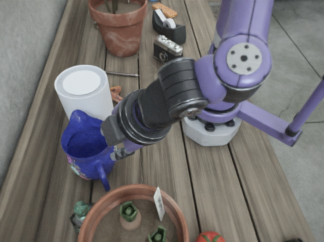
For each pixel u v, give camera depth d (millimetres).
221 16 388
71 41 753
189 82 207
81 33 886
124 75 766
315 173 1507
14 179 395
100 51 844
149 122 253
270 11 223
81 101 494
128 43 780
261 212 497
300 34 2529
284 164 1543
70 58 732
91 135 537
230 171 555
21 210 410
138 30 767
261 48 195
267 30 217
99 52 840
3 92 423
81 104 500
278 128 522
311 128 1734
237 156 581
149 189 376
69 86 514
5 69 434
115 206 391
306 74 2118
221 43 220
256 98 1920
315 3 2956
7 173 401
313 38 2482
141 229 368
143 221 376
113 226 370
